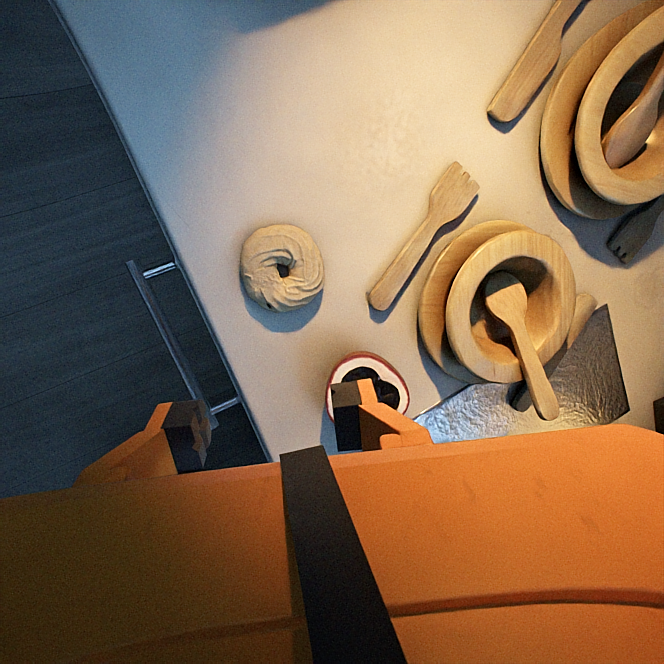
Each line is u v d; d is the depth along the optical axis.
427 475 0.095
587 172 0.324
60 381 1.007
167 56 0.257
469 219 0.341
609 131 0.337
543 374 0.337
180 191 0.273
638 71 0.335
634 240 0.389
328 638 0.057
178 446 0.139
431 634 0.069
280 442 0.331
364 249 0.319
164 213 0.273
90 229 0.962
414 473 0.096
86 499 0.099
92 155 0.935
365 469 0.098
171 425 0.137
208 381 1.113
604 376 0.421
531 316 0.356
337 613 0.061
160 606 0.075
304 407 0.331
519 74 0.320
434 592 0.072
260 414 0.321
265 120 0.280
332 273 0.315
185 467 0.143
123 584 0.080
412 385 0.357
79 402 1.029
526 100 0.327
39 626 0.076
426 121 0.313
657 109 0.354
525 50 0.323
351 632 0.058
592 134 0.317
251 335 0.306
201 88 0.265
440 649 0.067
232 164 0.279
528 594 0.072
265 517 0.089
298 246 0.290
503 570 0.075
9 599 0.081
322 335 0.323
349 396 0.141
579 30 0.335
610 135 0.336
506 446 0.101
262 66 0.273
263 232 0.284
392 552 0.080
